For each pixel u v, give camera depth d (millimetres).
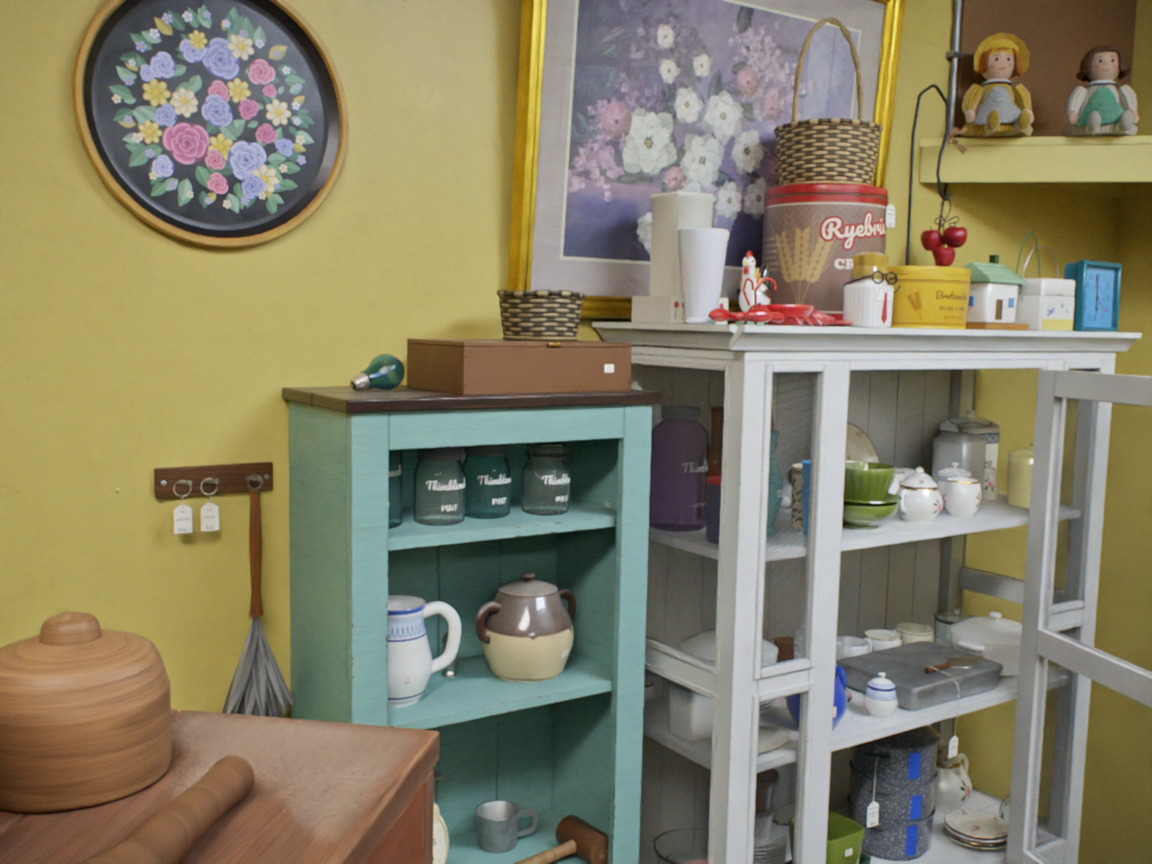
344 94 1827
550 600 1943
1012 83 2809
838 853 2202
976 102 2633
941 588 2825
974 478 2550
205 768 585
